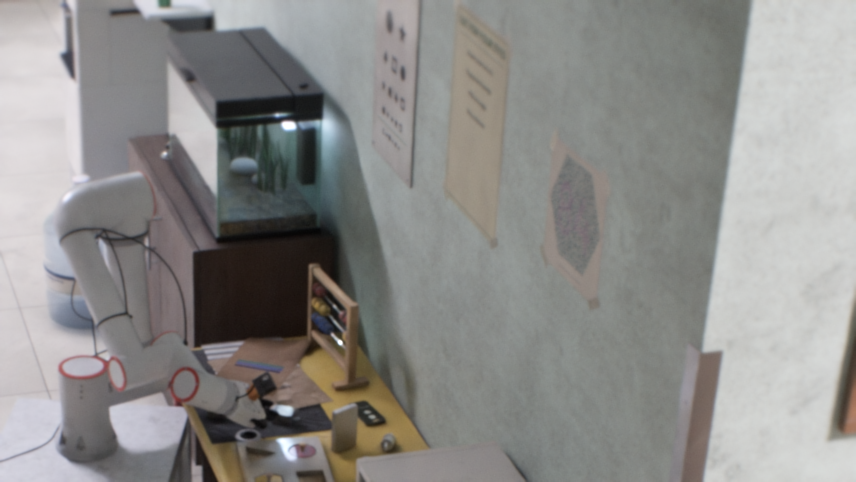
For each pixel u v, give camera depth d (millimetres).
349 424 4050
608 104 3001
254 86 4484
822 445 2964
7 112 7536
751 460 2937
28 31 8528
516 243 3478
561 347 3329
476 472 3568
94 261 3926
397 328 4278
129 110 6248
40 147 7182
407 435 4141
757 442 2921
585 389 3247
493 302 3639
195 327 4650
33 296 5972
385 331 4373
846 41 2586
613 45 2953
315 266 4420
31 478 4113
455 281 3842
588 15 3031
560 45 3158
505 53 3405
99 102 6203
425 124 3899
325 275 4382
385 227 4267
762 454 2937
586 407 3253
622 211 3002
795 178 2682
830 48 2585
